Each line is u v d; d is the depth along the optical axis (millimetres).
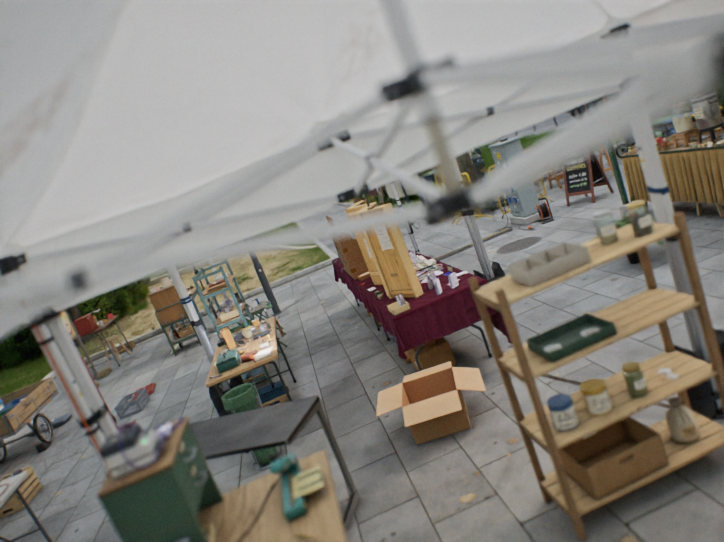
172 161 2228
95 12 1391
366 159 1877
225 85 1933
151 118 1919
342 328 7515
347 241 6364
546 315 5400
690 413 2807
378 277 5723
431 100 1116
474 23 2165
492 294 2588
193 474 2182
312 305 9482
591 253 2630
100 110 1778
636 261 5833
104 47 1577
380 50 2086
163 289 9455
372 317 7381
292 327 8553
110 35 1551
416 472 3690
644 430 2805
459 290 4569
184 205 2534
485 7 2099
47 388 7725
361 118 1117
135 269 1066
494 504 3120
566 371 4234
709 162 5959
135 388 8504
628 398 2713
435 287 4651
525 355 2465
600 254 2569
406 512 3334
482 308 2750
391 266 4912
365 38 1980
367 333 6910
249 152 2446
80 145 1881
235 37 1742
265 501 2307
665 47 479
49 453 6980
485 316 2758
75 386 2519
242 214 2535
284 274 12889
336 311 8503
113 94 1744
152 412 7040
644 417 3368
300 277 12582
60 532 4764
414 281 4800
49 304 1063
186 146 2174
